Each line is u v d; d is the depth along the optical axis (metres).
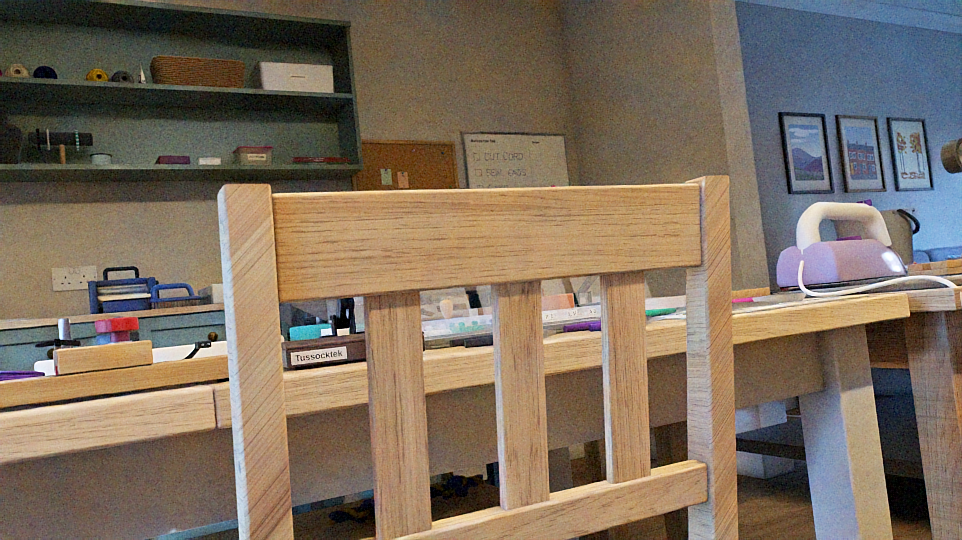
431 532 0.543
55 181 2.794
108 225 2.876
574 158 3.963
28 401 0.555
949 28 5.754
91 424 0.548
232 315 0.470
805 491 2.790
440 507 1.332
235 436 0.488
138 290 2.678
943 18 5.658
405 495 0.535
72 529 0.591
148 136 2.962
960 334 1.077
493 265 0.557
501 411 0.569
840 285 1.234
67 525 0.590
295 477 0.676
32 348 2.299
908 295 1.064
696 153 3.235
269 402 0.482
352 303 0.739
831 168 4.922
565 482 1.670
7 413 0.532
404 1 3.570
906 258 2.712
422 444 0.539
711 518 0.663
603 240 0.601
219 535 1.303
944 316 1.064
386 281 0.519
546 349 0.741
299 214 0.490
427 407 0.744
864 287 1.136
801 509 2.580
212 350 0.989
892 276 1.310
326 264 0.499
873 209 1.339
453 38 3.679
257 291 0.476
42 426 0.533
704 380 0.658
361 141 3.380
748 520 2.520
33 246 2.752
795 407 4.564
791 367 0.997
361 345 0.708
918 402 1.103
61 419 0.539
